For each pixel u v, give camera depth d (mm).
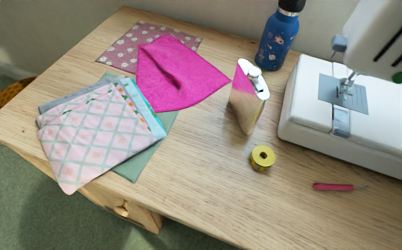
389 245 316
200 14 620
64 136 368
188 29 603
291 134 376
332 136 347
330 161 391
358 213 341
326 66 419
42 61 1151
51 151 359
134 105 425
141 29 589
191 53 537
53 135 372
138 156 374
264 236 314
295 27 437
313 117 343
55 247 912
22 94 437
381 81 404
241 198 344
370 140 325
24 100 429
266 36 467
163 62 498
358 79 403
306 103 359
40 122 393
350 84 368
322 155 398
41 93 441
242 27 605
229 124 425
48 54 1075
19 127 393
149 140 378
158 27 599
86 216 991
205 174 364
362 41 259
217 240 969
